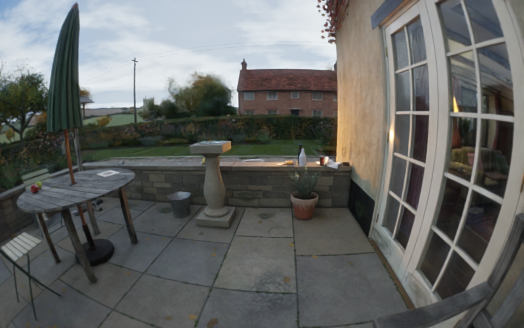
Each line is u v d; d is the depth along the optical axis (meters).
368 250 1.652
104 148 9.247
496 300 0.288
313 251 1.737
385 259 1.481
